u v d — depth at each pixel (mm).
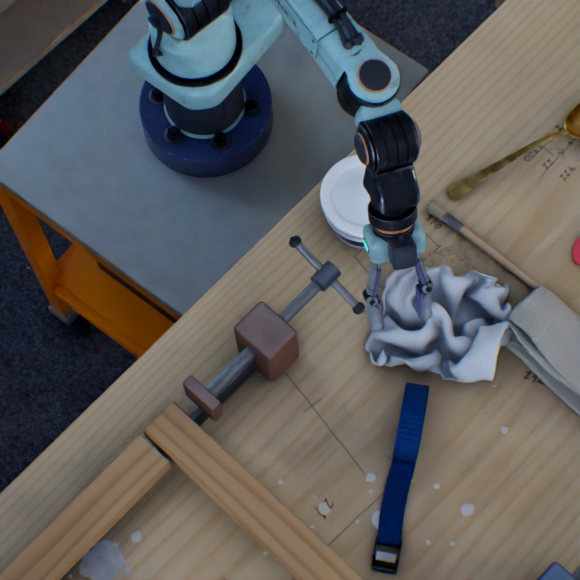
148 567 1565
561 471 1587
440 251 1687
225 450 1550
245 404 1628
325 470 1597
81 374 2439
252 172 1906
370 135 1308
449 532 1567
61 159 1923
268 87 1900
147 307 2241
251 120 1883
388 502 1577
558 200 1705
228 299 1675
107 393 1638
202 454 1549
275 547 1509
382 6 2680
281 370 1622
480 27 1795
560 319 1631
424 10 2674
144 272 1859
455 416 1614
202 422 1612
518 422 1609
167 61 1723
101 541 1576
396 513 1571
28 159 1925
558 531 1563
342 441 1608
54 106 1953
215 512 1584
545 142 1705
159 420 1564
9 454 2392
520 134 1739
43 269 2197
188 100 1753
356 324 1658
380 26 2664
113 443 1617
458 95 1761
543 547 1557
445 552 1559
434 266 1680
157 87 1781
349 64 1313
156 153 1905
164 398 1634
